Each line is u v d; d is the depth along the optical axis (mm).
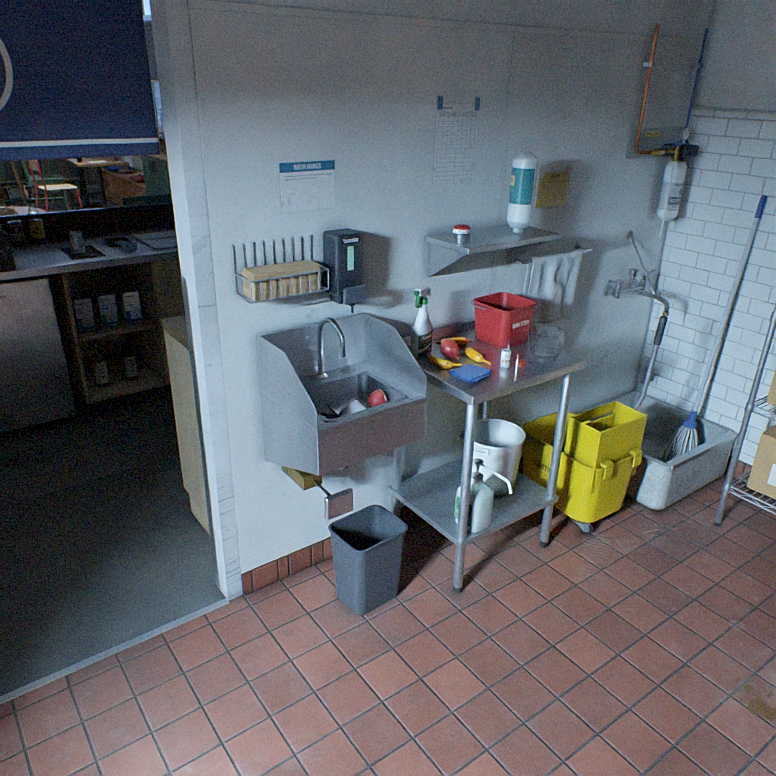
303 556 2723
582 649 2405
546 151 2733
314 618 2510
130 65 1886
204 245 2024
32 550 2829
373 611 2548
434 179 2443
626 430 2836
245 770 1965
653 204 3298
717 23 3031
